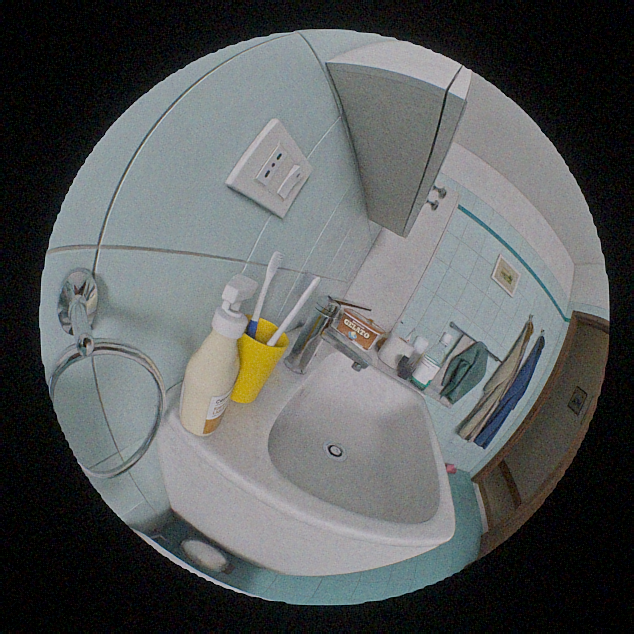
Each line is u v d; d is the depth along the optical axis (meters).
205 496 0.205
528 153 0.576
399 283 1.218
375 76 0.102
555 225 0.969
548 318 1.234
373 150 0.288
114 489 0.082
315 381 0.598
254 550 0.229
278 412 0.297
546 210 0.960
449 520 0.167
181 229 0.140
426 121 0.148
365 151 0.304
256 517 0.181
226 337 0.177
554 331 1.211
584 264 0.724
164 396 0.146
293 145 0.177
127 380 0.140
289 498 0.166
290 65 0.079
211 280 0.216
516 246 1.283
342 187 0.383
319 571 0.202
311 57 0.077
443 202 1.082
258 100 0.102
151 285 0.138
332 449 0.449
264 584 0.205
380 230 1.196
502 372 1.346
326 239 0.483
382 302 1.254
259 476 0.177
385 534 0.143
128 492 0.123
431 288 1.551
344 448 0.472
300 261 0.422
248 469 0.179
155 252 0.127
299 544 0.177
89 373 0.084
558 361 1.080
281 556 0.207
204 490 0.200
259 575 0.269
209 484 0.191
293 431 0.444
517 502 0.836
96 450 0.076
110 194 0.057
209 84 0.052
